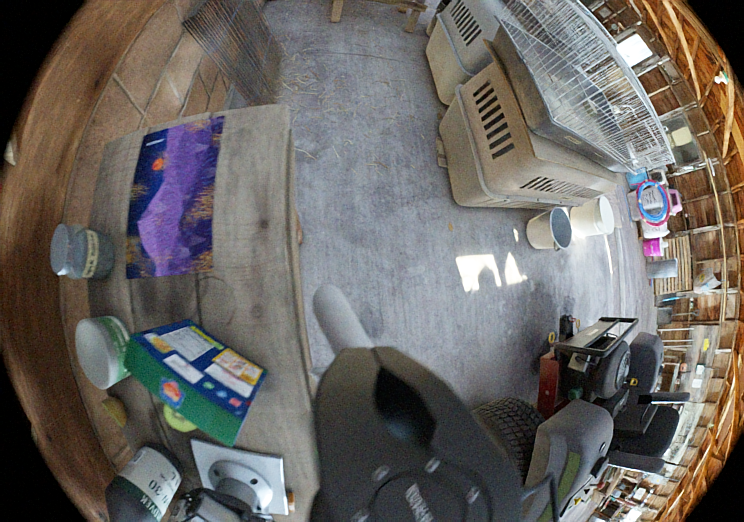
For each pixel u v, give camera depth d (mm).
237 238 278
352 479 52
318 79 1194
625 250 2141
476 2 778
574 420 604
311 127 1160
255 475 225
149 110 375
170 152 249
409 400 100
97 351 138
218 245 269
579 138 613
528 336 1447
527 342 1441
